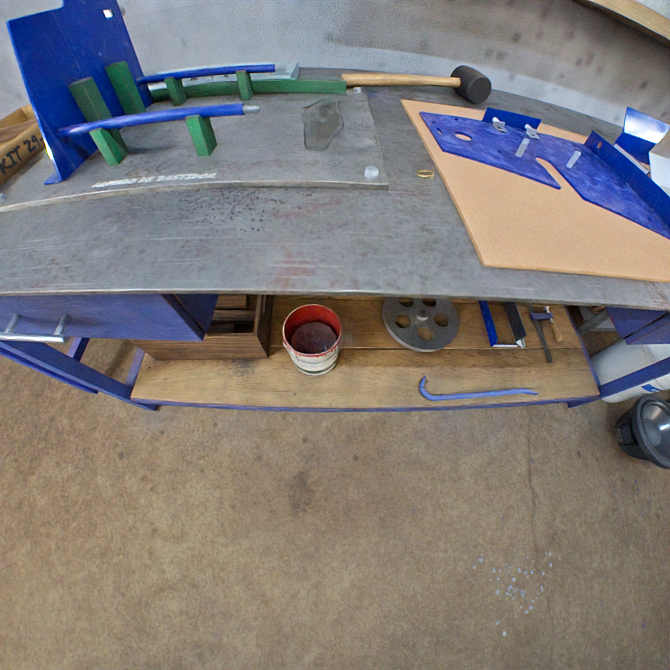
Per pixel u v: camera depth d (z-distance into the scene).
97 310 0.301
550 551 0.743
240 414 0.971
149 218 0.231
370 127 0.337
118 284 0.189
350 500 0.839
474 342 0.951
